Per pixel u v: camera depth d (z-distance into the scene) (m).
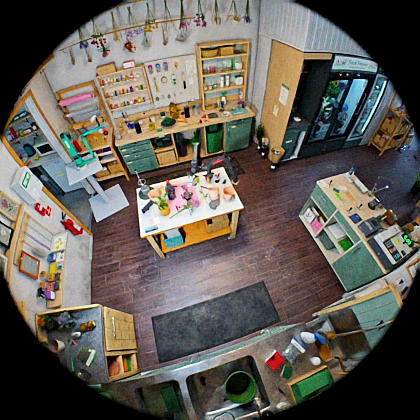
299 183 3.631
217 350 2.141
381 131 3.968
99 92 3.017
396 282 1.523
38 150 3.004
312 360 1.320
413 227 2.068
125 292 2.585
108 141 3.220
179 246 2.704
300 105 3.388
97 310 1.647
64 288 2.051
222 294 2.531
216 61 3.196
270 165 3.956
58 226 2.283
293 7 2.010
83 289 2.431
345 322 1.749
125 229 3.196
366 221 1.916
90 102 3.088
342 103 3.129
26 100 2.072
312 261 2.727
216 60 3.182
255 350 1.430
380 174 3.701
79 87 2.806
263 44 2.981
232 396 1.315
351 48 2.287
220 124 3.868
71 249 2.436
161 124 3.359
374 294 1.326
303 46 2.194
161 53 2.865
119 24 2.347
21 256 1.494
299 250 2.841
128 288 2.618
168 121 3.337
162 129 3.335
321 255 2.771
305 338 1.387
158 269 2.770
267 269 2.700
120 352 1.747
